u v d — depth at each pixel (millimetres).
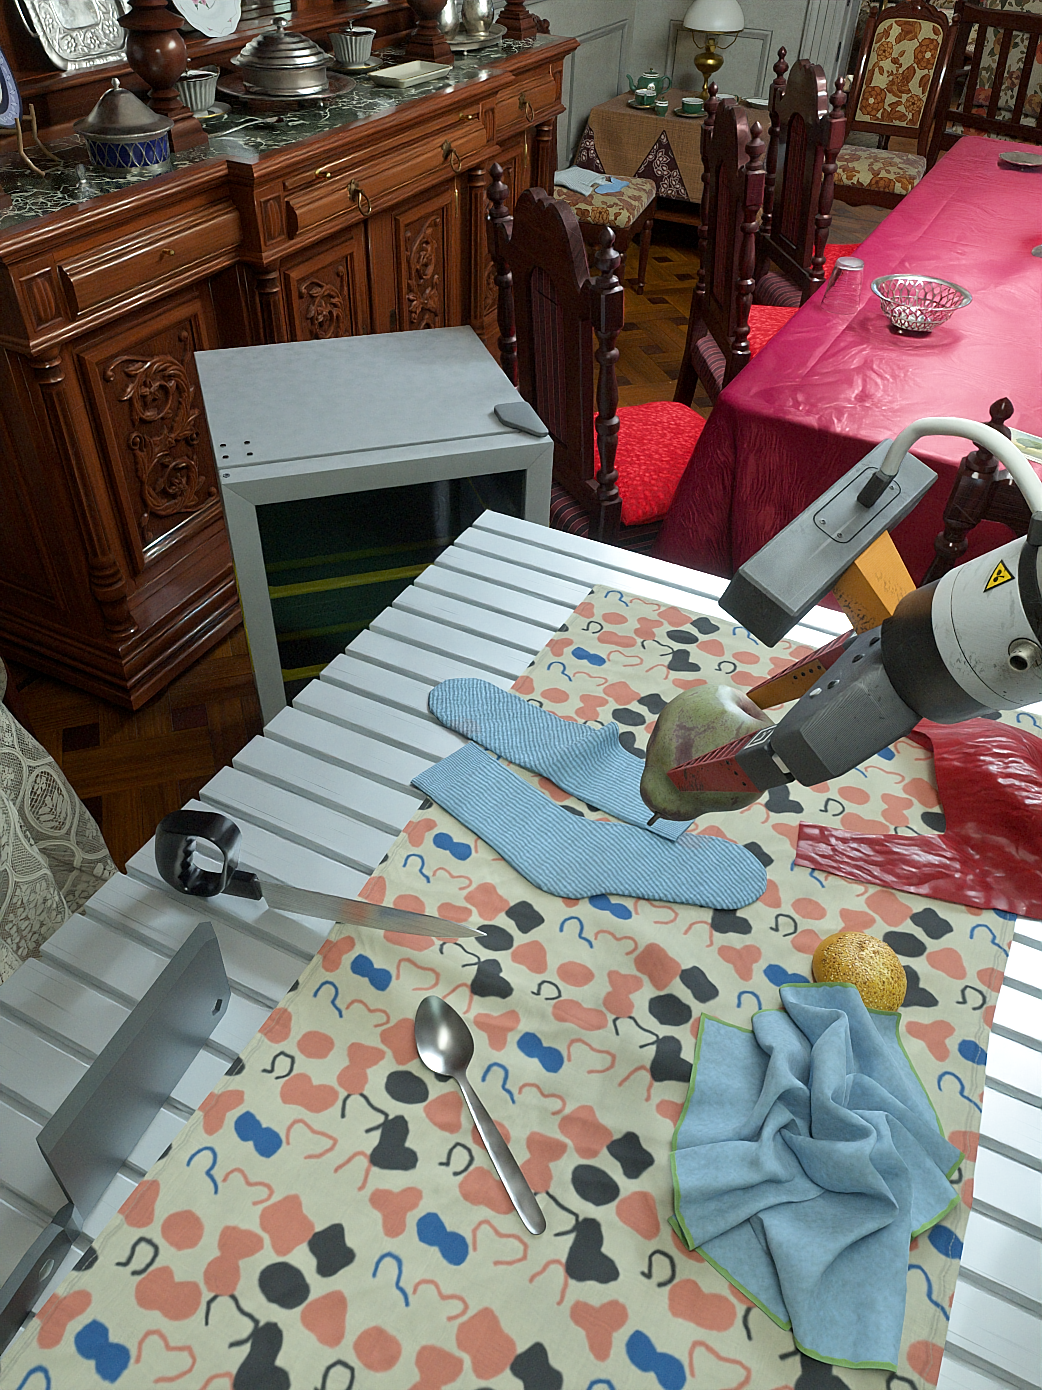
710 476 1878
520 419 1531
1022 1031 809
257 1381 617
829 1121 704
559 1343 636
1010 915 893
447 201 2683
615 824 951
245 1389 614
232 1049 779
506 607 1212
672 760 571
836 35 4331
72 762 2171
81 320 1764
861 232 5023
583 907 885
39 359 1741
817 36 4353
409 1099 752
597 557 1298
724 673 1130
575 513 2120
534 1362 628
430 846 933
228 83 2279
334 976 829
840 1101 716
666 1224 691
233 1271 662
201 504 2311
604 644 1163
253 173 1898
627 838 940
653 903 892
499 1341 636
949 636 401
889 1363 623
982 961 856
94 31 2091
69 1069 764
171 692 2346
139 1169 711
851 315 2125
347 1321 642
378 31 2767
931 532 1747
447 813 964
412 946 842
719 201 2483
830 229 5045
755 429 1791
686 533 1933
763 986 832
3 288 1644
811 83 2663
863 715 434
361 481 1449
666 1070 768
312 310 2337
